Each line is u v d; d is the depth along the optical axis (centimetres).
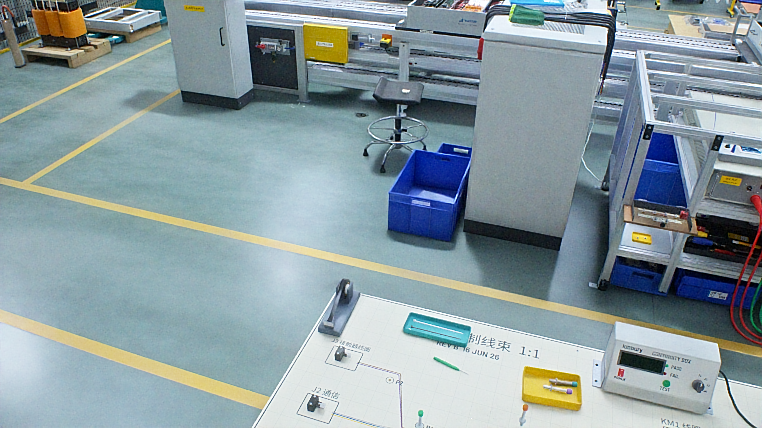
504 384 152.3
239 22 482.5
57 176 410.5
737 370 265.1
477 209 345.7
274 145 454.0
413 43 469.9
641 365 144.2
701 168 263.6
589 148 456.5
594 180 413.8
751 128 303.6
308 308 299.0
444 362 157.5
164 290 309.0
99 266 325.2
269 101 528.5
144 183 403.2
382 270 325.6
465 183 368.7
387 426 141.0
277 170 420.5
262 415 143.2
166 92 545.8
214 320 290.6
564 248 344.8
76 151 443.1
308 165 427.2
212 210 375.2
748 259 261.8
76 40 609.6
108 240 346.2
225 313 294.9
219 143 456.2
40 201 382.2
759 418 142.6
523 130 309.6
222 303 301.2
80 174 413.2
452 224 349.2
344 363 157.9
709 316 296.0
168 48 659.3
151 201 383.6
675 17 695.1
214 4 460.0
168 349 273.5
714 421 142.1
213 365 265.8
